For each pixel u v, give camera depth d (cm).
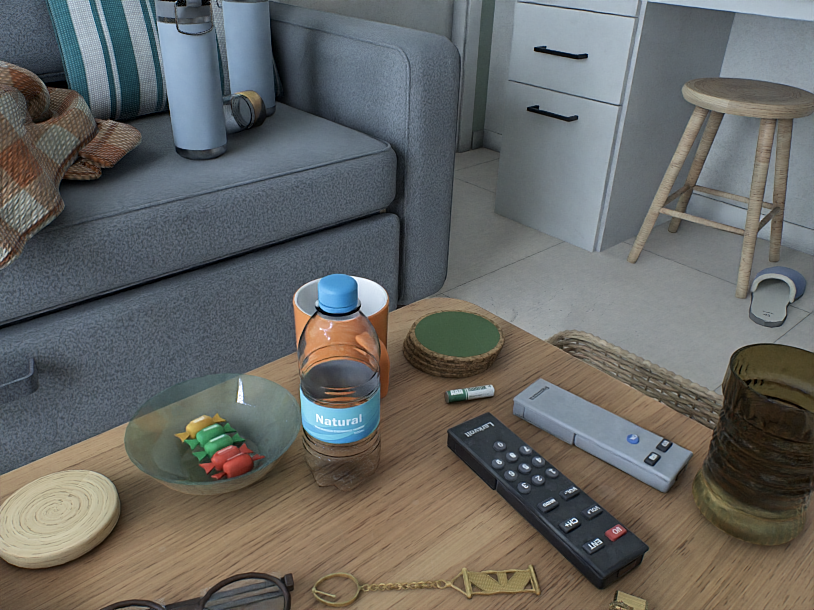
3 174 80.9
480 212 209.6
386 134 126.3
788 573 45.4
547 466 51.0
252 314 113.2
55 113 106.4
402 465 53.2
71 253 89.0
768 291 167.8
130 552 45.3
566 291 167.1
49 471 51.5
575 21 168.6
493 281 170.5
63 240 87.8
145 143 114.3
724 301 165.1
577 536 45.3
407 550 46.1
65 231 88.0
